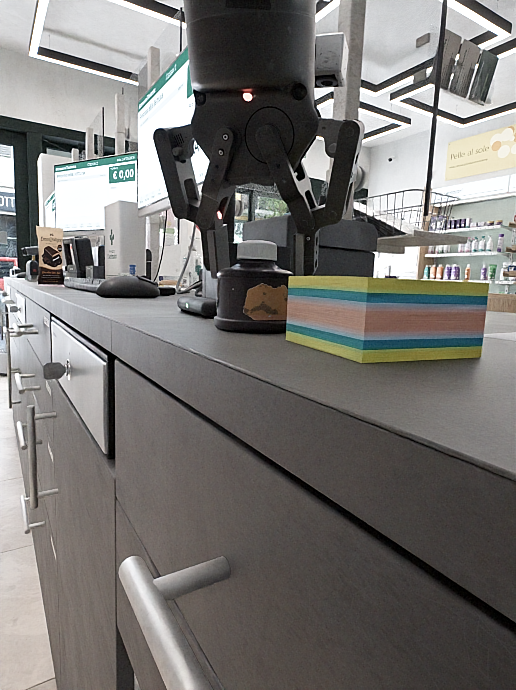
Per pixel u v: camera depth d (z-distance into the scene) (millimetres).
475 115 4730
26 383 1392
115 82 4486
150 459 290
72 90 4292
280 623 161
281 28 222
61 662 832
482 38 3233
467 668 96
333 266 715
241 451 181
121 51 3930
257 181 279
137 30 3586
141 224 1328
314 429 136
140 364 294
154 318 372
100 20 3465
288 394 147
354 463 121
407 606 110
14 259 12248
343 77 300
